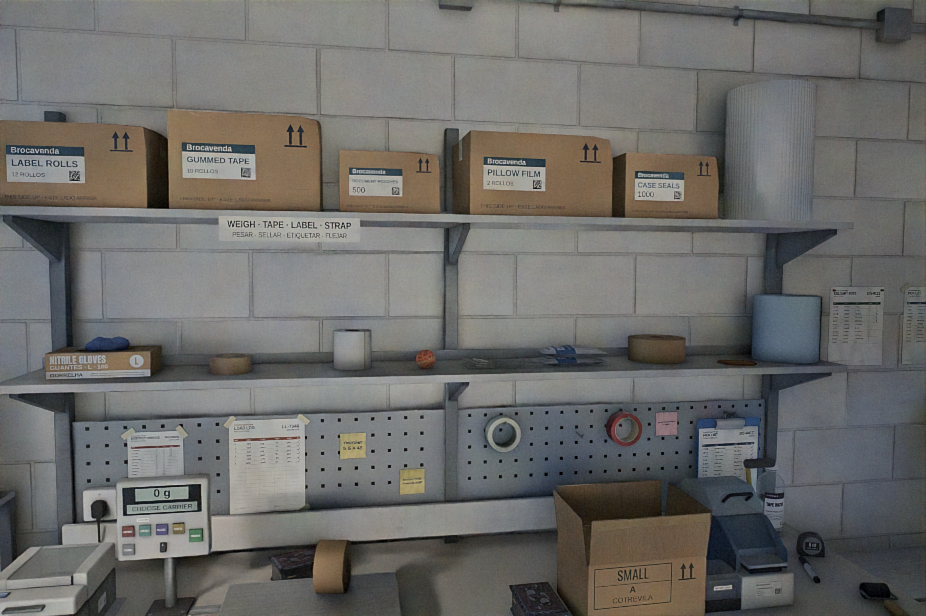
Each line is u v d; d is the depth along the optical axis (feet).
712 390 7.367
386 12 6.508
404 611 5.399
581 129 6.920
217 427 6.295
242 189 5.335
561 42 6.826
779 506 6.894
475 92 6.701
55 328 5.948
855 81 7.460
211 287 6.365
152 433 6.187
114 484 6.163
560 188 5.793
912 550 7.533
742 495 5.841
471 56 6.681
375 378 5.549
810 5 7.295
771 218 6.212
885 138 7.560
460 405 6.869
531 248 6.902
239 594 5.258
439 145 6.669
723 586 5.438
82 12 6.025
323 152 6.473
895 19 7.330
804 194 6.209
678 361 6.391
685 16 7.047
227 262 6.377
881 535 7.883
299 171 5.413
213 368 5.605
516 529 6.762
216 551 6.522
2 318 6.060
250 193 5.348
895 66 7.527
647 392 7.230
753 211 6.289
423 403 6.799
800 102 6.147
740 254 7.338
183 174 5.239
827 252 7.517
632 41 6.960
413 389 6.772
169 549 5.244
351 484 6.554
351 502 6.564
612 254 7.074
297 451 6.434
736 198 6.433
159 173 5.476
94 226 6.150
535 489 6.897
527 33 6.758
